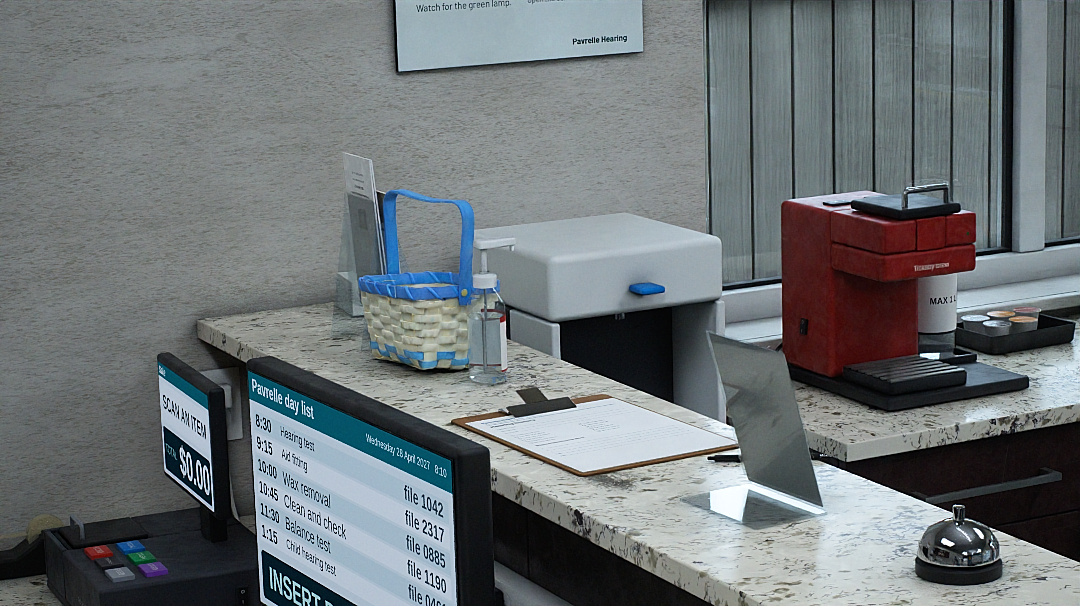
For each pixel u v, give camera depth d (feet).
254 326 11.912
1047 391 12.848
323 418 8.948
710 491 8.801
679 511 8.563
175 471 11.138
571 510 8.667
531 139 12.855
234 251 12.189
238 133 12.095
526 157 12.859
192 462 10.851
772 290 14.231
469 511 8.104
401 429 8.415
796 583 7.734
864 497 8.664
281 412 9.279
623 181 13.155
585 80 12.946
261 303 12.302
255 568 10.616
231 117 12.065
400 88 12.460
